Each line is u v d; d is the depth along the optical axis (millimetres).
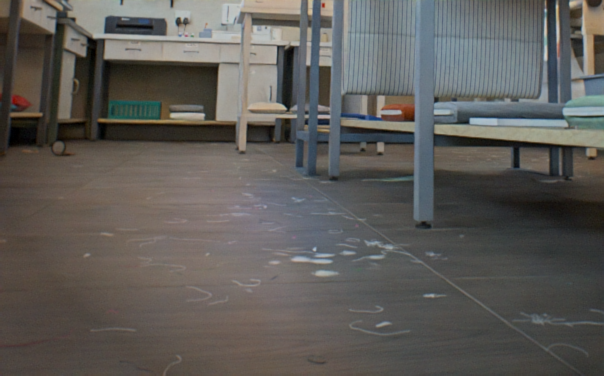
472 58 2951
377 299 883
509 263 1118
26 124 4530
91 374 613
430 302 873
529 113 1751
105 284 934
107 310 812
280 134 5709
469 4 2961
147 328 747
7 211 1591
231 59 5701
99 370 623
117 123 5995
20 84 4597
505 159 4027
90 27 6073
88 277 972
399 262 1110
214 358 659
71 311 805
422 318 803
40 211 1602
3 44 4603
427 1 1520
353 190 2182
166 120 5565
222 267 1051
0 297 860
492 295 913
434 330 758
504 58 2978
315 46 2764
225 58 5693
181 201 1831
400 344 709
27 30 4322
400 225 1492
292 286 942
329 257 1139
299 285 949
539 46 3011
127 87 6066
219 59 5702
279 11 4191
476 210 1759
